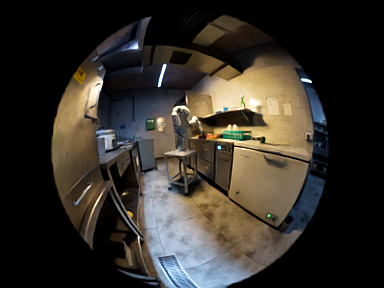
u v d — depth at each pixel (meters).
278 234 0.255
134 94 2.592
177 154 1.304
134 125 2.844
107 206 0.674
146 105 2.894
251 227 0.582
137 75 1.768
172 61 0.998
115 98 2.267
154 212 0.966
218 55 0.915
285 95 0.601
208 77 2.178
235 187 1.033
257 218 0.671
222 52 0.935
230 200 1.140
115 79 1.461
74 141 0.111
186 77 2.417
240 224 0.684
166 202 1.190
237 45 0.709
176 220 0.865
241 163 0.937
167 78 2.361
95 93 0.197
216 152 1.334
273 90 0.776
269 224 0.487
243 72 1.156
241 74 1.221
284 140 0.833
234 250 0.373
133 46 0.370
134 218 0.658
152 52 0.658
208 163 1.557
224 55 0.963
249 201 0.811
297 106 0.456
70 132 0.080
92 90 0.159
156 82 2.497
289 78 0.343
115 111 2.397
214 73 1.348
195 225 0.788
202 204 1.139
